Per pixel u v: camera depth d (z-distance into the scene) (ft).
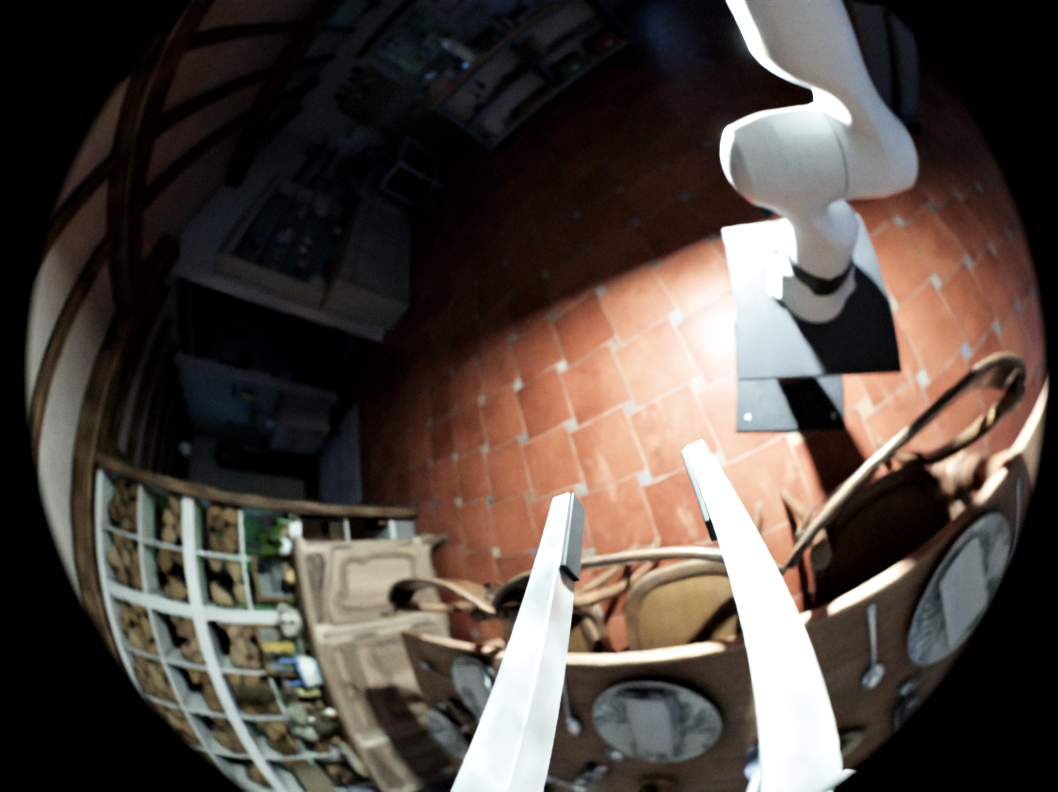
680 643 1.870
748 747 0.521
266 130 7.237
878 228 2.203
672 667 1.138
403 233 11.839
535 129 8.215
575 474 4.741
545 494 5.004
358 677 3.044
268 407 12.027
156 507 4.294
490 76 7.405
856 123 0.329
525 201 7.359
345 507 5.837
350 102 10.716
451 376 7.520
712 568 1.973
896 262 2.026
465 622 5.417
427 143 13.322
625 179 5.397
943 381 1.429
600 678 1.358
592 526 4.321
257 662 2.380
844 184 0.522
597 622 2.534
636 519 3.930
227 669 1.698
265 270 6.763
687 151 4.554
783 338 1.476
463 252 8.705
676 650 1.237
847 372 1.171
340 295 8.756
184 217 4.528
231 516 3.851
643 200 5.022
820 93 0.391
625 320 4.795
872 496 1.261
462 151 11.800
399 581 2.310
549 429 5.274
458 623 5.539
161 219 3.165
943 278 1.401
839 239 0.768
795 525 2.555
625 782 0.772
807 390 2.827
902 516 1.000
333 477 12.757
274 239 8.022
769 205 0.787
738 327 1.680
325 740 1.961
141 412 3.995
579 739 1.195
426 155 13.936
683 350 4.079
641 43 6.100
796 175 0.602
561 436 5.083
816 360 1.317
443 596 6.038
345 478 11.467
